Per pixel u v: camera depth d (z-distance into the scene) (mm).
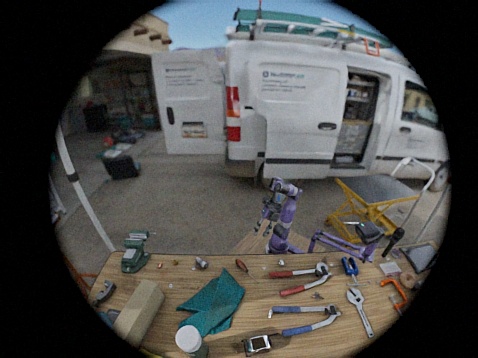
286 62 1603
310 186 2776
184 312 594
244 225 2005
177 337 384
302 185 2795
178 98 1958
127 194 2446
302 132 1869
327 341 515
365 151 2391
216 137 2209
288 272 731
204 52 1718
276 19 1470
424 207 2337
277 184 662
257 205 2326
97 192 2456
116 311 557
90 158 3558
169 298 634
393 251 835
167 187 2639
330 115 1798
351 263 781
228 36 2152
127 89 5322
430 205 2378
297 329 540
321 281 699
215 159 3580
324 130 1865
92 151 3927
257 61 1592
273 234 976
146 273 716
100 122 5401
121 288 643
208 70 1816
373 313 582
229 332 546
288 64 1611
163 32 4341
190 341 380
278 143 1929
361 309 594
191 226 1967
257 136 2075
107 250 1607
